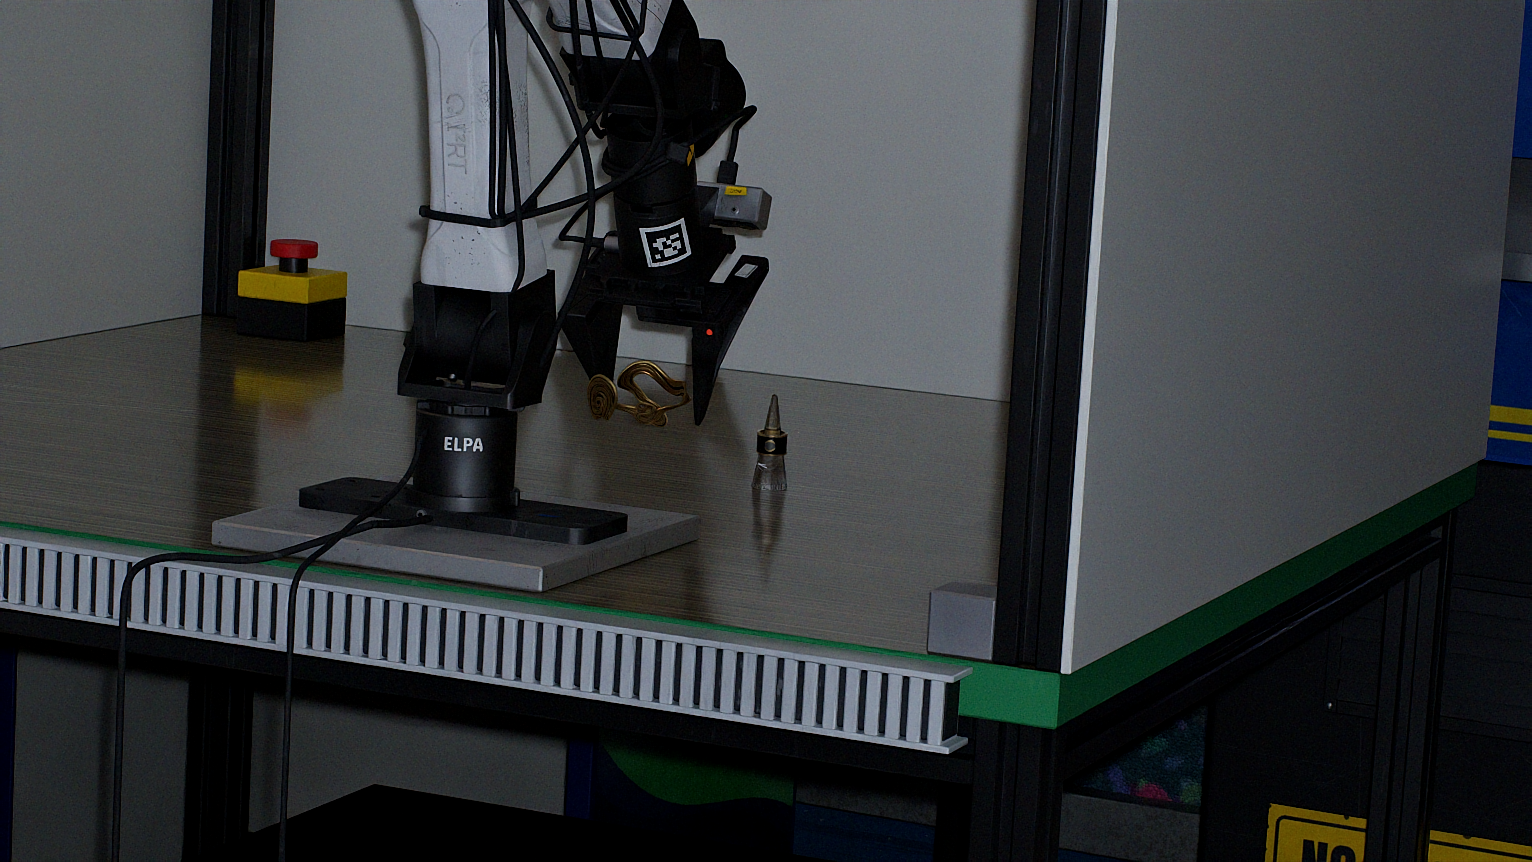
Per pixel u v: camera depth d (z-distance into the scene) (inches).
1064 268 84.07
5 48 123.19
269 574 91.67
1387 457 108.56
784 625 88.64
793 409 121.54
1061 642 85.14
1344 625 128.09
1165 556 90.55
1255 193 93.90
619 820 141.87
